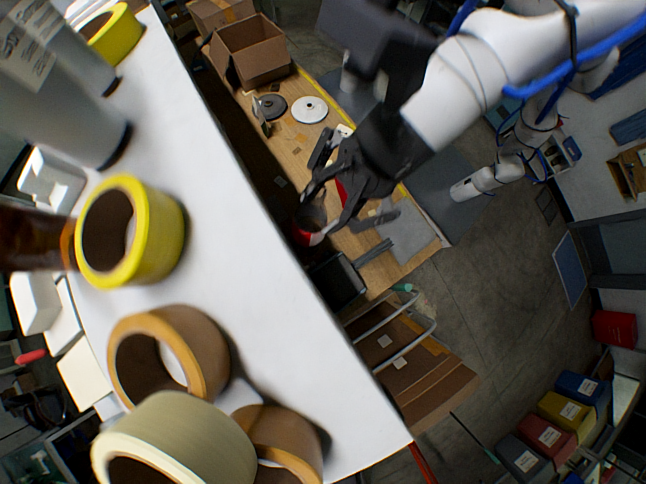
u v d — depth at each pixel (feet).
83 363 0.614
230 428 0.296
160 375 0.452
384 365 2.538
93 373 0.611
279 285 0.514
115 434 0.177
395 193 2.247
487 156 5.165
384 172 0.537
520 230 4.877
